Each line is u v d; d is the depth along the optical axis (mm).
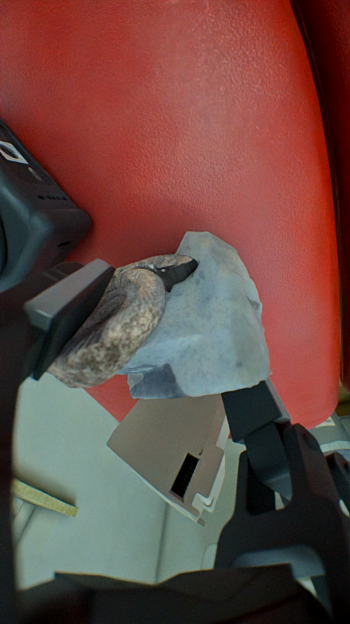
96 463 744
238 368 50
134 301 57
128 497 820
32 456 546
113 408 234
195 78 73
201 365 59
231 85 73
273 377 162
